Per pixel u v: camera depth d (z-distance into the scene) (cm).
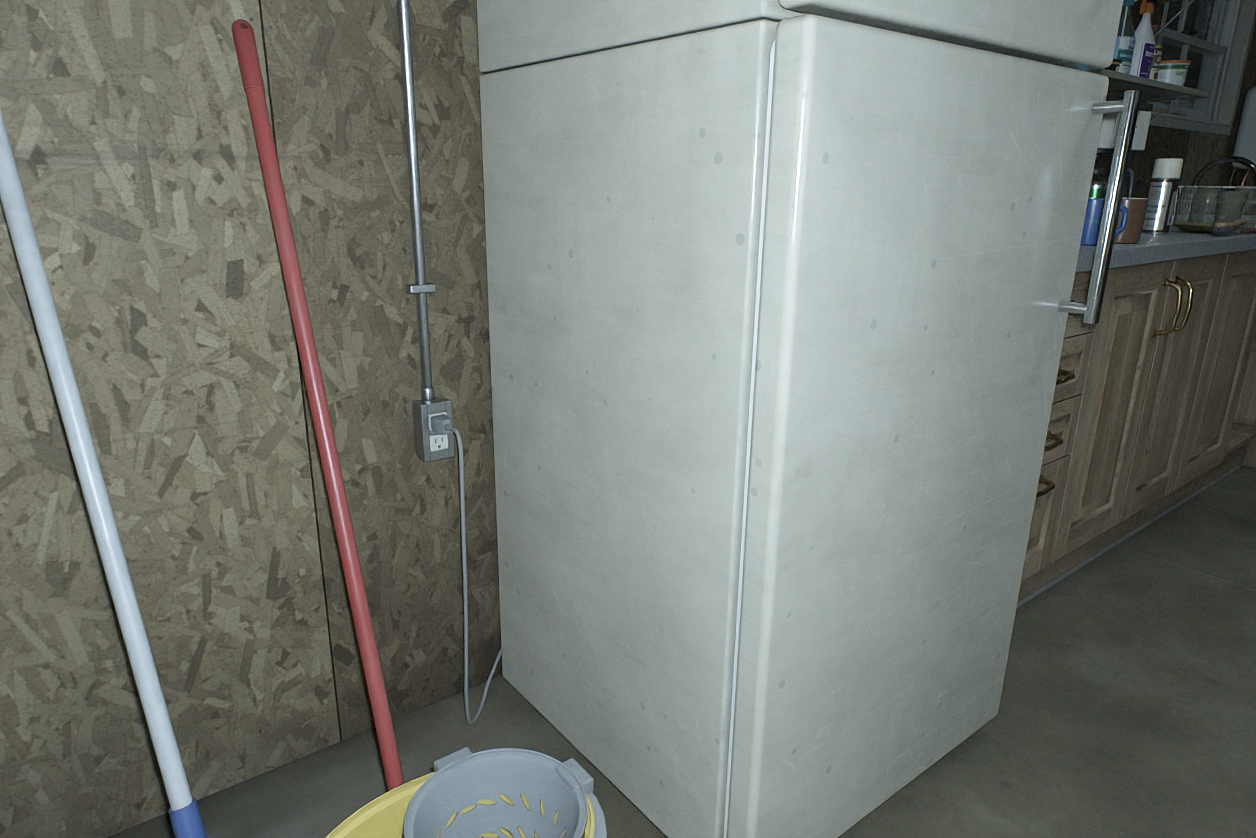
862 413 99.9
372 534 141.9
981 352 115.1
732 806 109.7
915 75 90.4
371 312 132.2
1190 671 175.1
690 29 91.5
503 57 123.6
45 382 106.8
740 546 101.3
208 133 111.6
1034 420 131.5
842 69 82.7
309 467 131.9
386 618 147.7
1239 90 350.6
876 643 116.3
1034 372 127.3
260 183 117.2
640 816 133.2
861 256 92.2
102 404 111.5
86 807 122.9
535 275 127.0
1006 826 132.1
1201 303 213.8
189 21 107.2
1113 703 163.9
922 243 99.3
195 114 110.1
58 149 101.8
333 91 120.5
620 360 112.7
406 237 132.9
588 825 98.7
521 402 137.7
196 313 116.1
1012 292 116.6
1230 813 135.4
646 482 112.7
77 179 103.7
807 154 82.5
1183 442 232.5
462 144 135.1
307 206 122.1
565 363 124.4
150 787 128.2
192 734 130.4
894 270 96.9
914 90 91.0
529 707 160.3
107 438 112.8
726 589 102.9
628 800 136.6
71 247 105.1
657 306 104.2
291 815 132.4
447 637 157.3
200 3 107.5
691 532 106.6
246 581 129.9
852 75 83.9
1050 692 167.2
